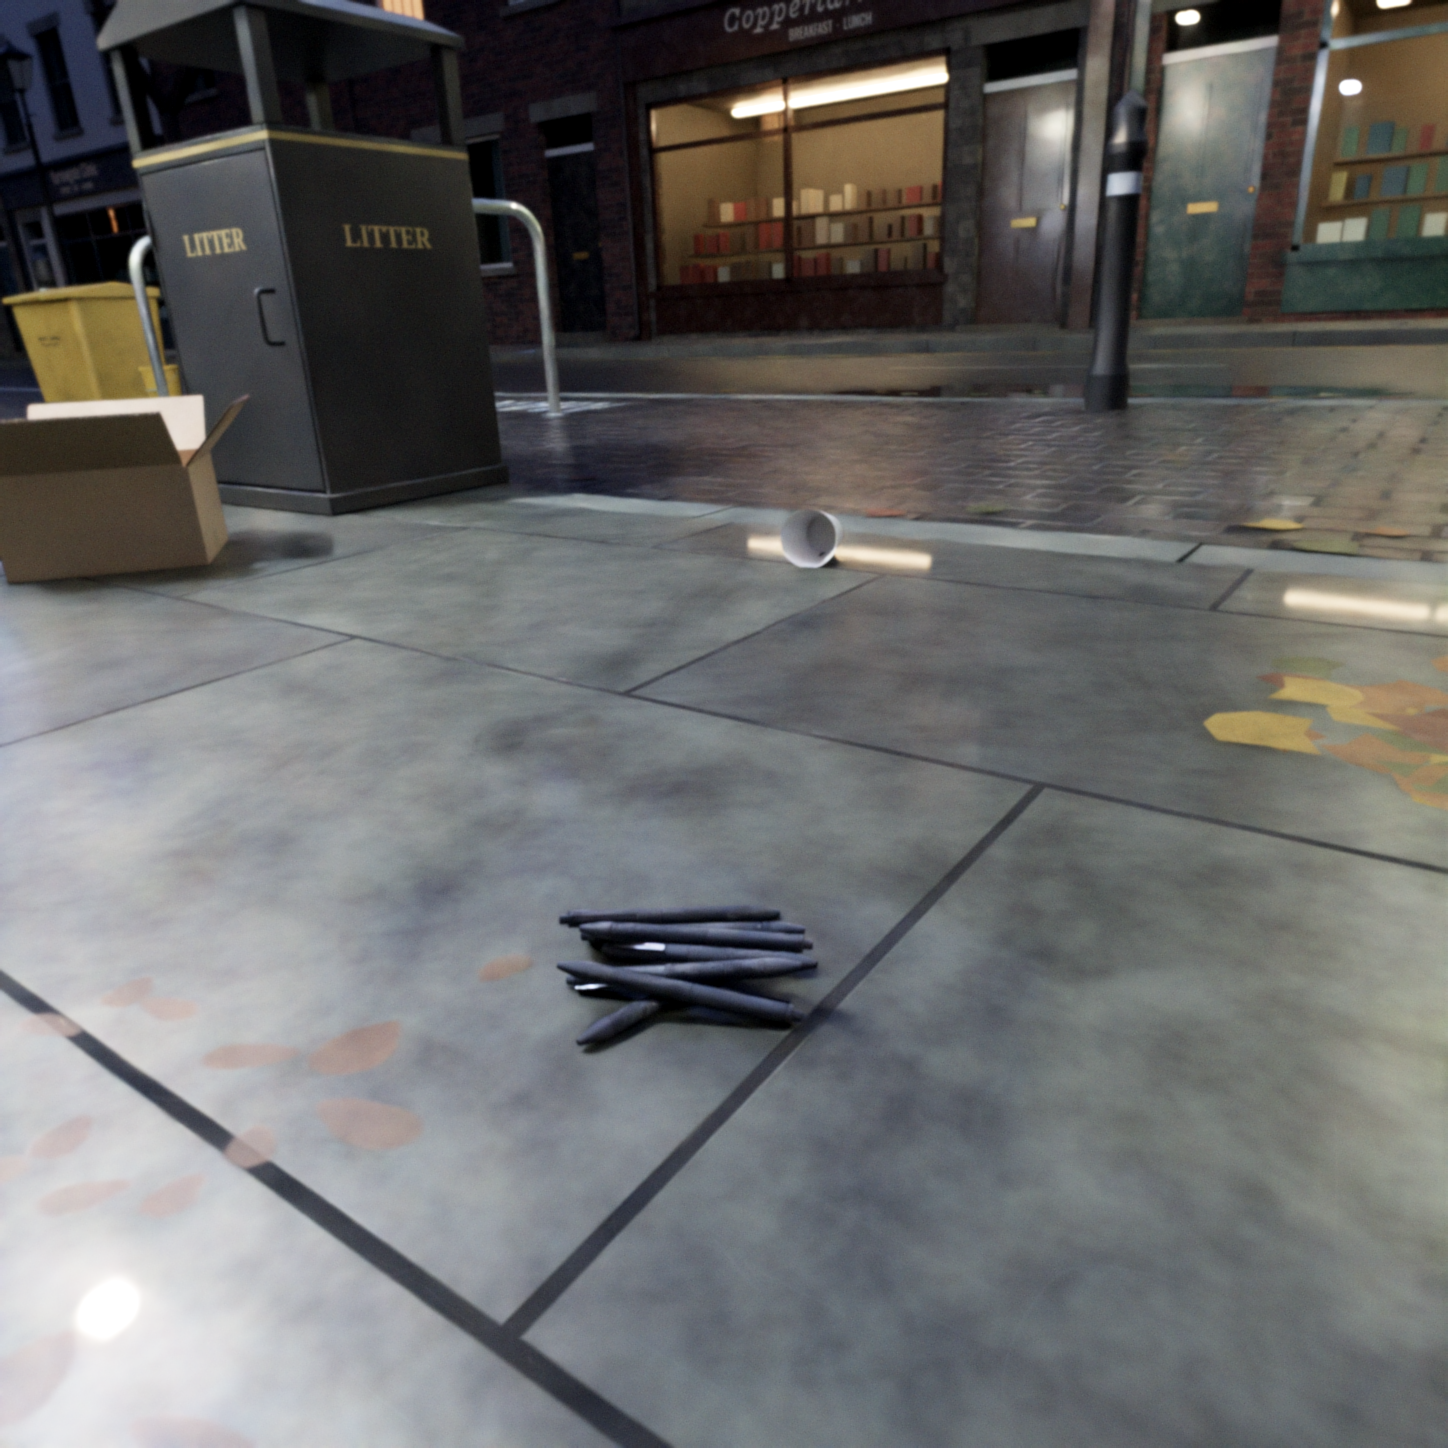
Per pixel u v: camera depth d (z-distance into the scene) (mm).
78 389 6741
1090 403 3677
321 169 2089
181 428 1990
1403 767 847
